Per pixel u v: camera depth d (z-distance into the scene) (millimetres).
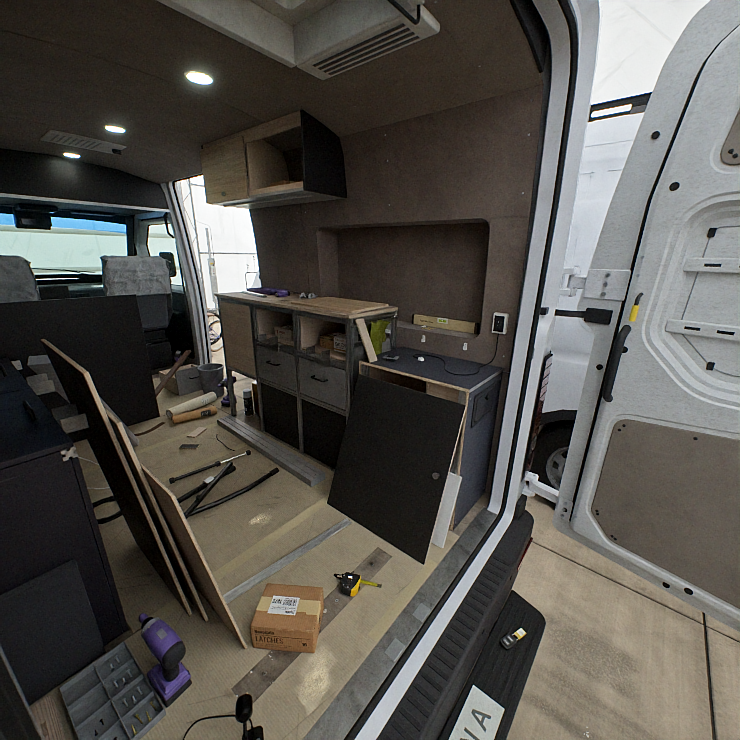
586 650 1705
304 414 2096
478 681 1247
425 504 1436
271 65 1273
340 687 1012
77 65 1300
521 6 933
